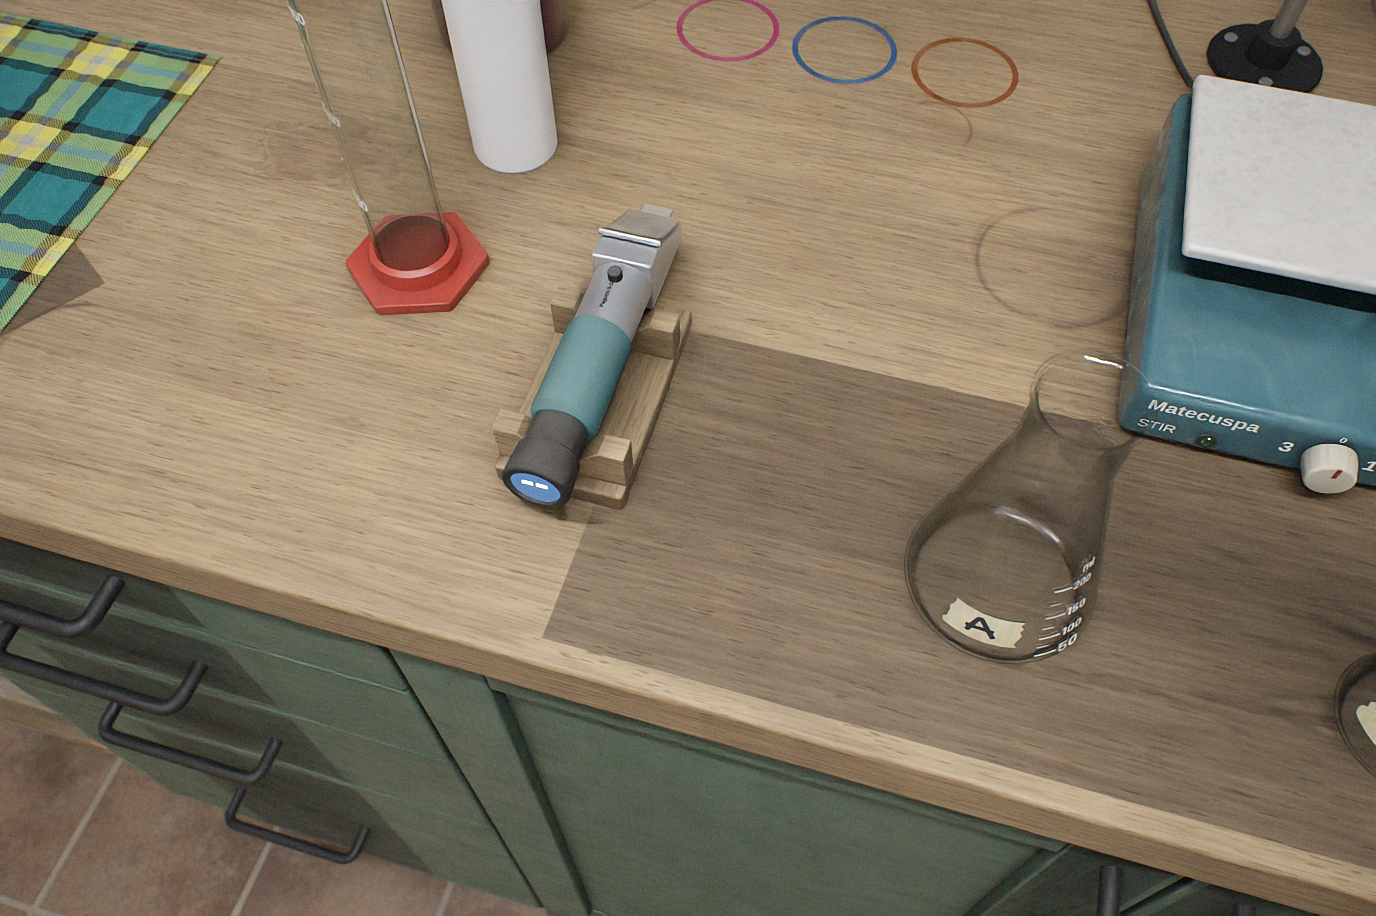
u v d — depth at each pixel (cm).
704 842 72.5
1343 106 53.9
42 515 49.9
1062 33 68.6
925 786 44.8
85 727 100.2
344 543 49.2
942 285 57.4
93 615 55.8
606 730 58.0
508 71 56.1
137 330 55.7
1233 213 50.0
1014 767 43.8
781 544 49.2
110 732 79.7
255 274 57.7
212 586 50.0
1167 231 52.7
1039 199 60.8
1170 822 42.7
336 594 47.8
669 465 51.4
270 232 59.3
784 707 45.1
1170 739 44.4
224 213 60.1
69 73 66.2
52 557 57.4
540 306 56.6
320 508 50.1
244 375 54.2
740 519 49.9
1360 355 49.3
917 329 55.8
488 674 49.1
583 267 58.0
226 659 64.7
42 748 135.3
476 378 54.1
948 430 52.5
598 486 49.4
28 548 57.3
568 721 58.6
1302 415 48.1
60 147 62.8
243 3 70.0
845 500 50.4
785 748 45.9
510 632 46.9
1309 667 46.1
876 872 66.3
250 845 129.1
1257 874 42.3
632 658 46.2
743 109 64.7
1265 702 45.3
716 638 46.7
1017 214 60.2
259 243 58.9
